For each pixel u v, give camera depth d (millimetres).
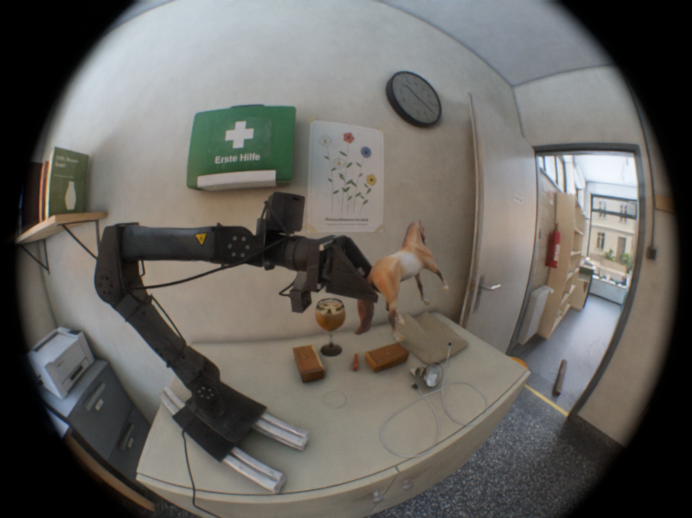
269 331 721
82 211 275
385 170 731
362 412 422
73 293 304
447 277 966
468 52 711
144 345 530
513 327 1263
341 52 542
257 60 455
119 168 359
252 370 544
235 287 645
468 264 1008
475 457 688
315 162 642
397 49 599
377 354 599
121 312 170
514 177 845
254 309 685
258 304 686
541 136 857
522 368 466
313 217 685
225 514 155
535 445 549
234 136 444
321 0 400
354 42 538
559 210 1481
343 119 632
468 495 448
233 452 235
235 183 479
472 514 316
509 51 533
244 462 224
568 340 1469
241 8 304
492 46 572
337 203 701
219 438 252
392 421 388
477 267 828
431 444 304
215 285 617
